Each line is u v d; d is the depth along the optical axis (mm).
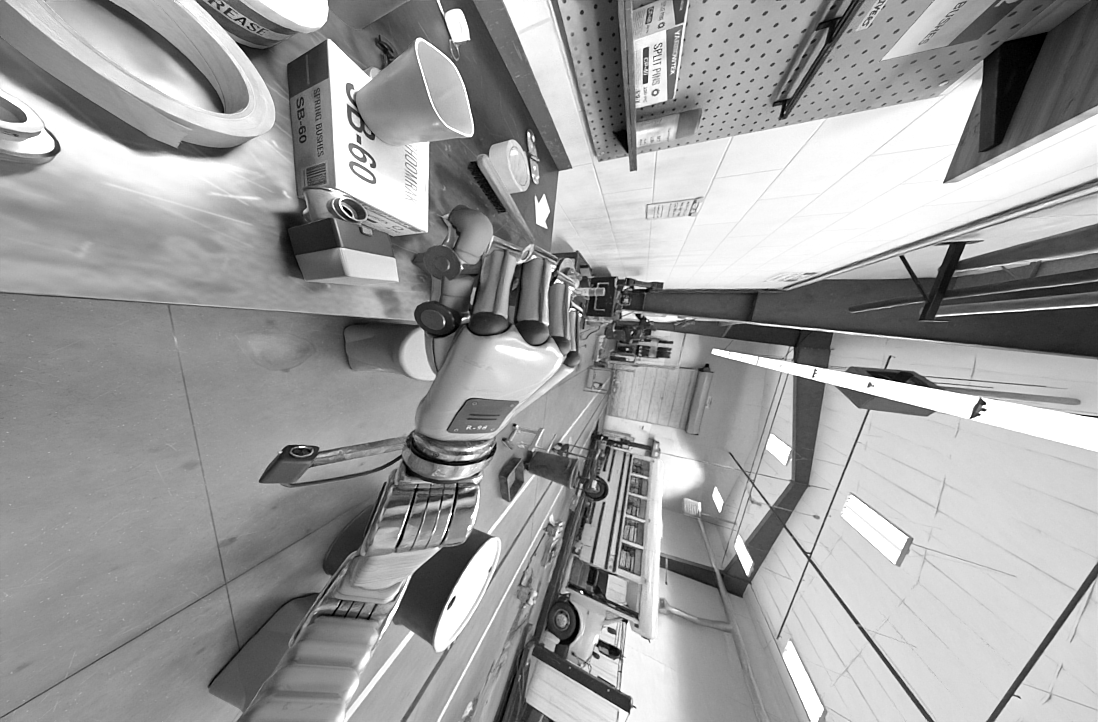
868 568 5927
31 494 564
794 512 8524
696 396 12172
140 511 698
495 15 437
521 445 2744
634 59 446
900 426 5475
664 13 400
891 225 1120
